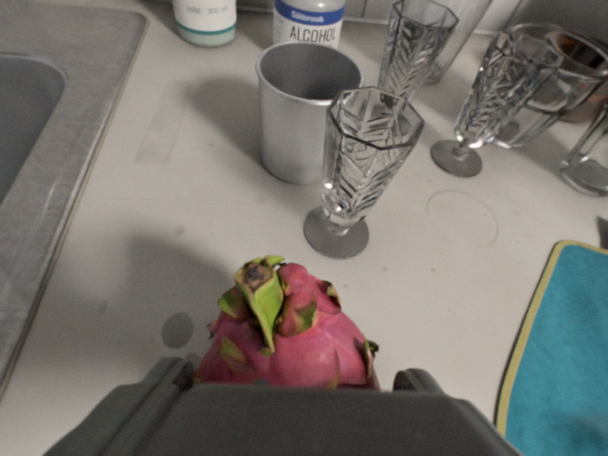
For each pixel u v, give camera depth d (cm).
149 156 26.4
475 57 42.5
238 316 10.9
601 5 45.0
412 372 12.0
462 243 25.3
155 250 21.9
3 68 32.1
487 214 27.3
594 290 23.7
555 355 20.9
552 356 20.8
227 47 36.8
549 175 31.0
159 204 23.9
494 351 20.8
